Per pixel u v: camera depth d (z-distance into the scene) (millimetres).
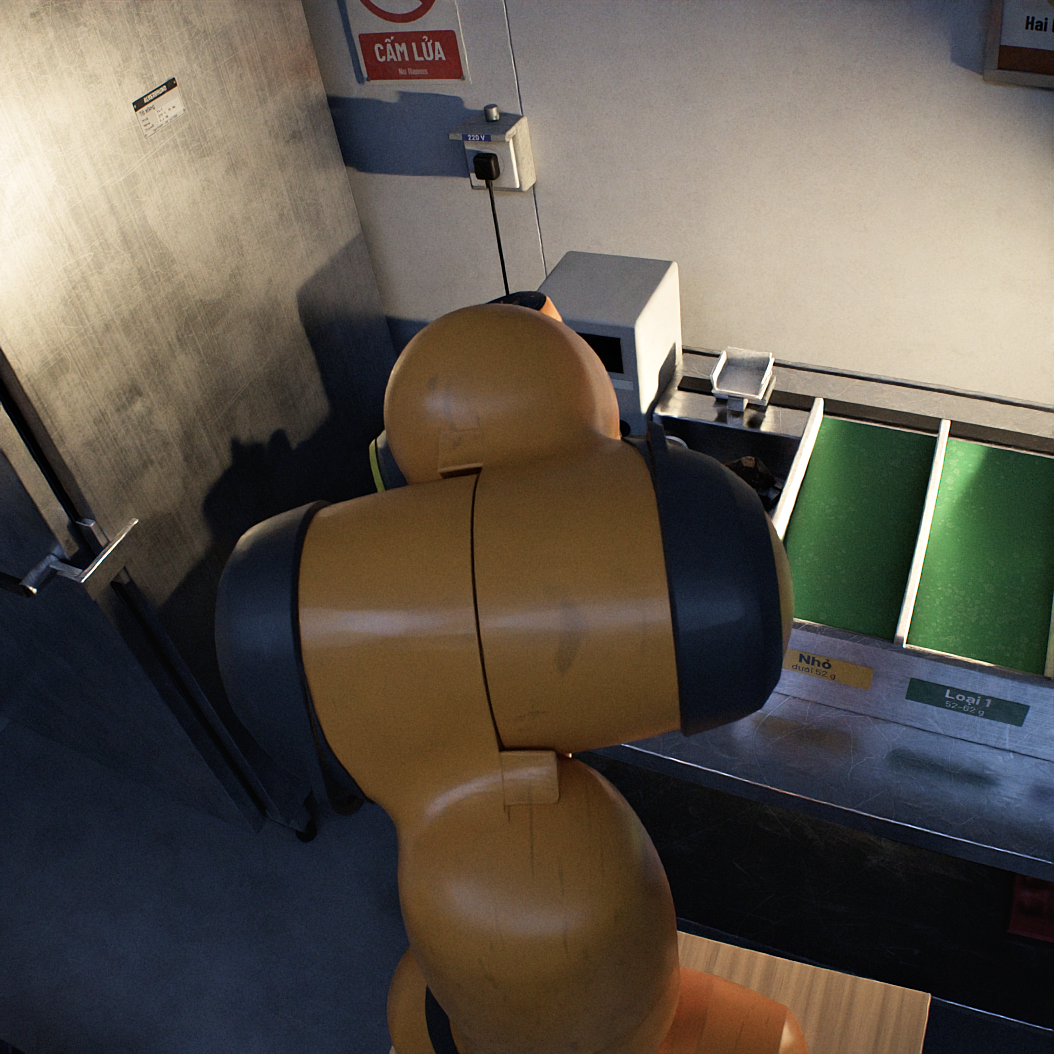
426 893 326
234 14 1278
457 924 317
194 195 1300
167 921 1879
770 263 1456
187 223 1301
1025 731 981
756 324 1544
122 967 1815
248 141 1370
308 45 1435
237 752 1666
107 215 1171
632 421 1415
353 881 1893
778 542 340
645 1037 393
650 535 323
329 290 1629
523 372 386
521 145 1460
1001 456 1201
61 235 1115
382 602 326
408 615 323
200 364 1387
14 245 1057
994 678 949
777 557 333
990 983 1347
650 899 340
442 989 344
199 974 1787
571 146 1464
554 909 312
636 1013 361
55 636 1549
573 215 1553
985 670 953
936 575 1108
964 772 1007
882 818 988
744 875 1554
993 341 1370
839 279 1421
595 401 405
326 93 1585
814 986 847
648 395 1389
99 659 1523
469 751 335
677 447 365
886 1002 823
